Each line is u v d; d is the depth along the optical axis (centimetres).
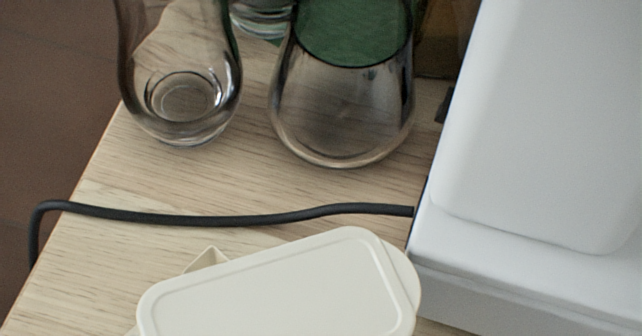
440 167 46.3
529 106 39.6
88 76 157.7
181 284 46.6
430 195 49.1
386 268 47.1
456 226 49.6
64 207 59.1
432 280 50.9
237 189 60.5
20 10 164.0
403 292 46.5
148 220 58.6
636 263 48.7
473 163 44.2
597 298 47.8
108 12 164.1
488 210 47.1
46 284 57.2
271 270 47.1
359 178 61.0
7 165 149.4
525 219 46.8
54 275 57.5
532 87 38.6
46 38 161.3
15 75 157.6
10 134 152.1
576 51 36.2
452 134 43.7
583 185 43.0
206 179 60.8
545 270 48.5
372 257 47.6
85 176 60.8
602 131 39.5
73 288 57.1
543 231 47.2
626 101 37.6
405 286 46.8
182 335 45.4
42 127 152.9
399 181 60.9
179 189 60.4
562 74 37.5
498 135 41.9
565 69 37.2
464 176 45.3
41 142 151.5
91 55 159.9
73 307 56.5
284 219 57.9
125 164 61.3
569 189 43.6
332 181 60.8
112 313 56.4
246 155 61.7
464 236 49.4
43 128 152.8
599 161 41.2
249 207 59.9
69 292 57.0
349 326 45.8
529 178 43.8
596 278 48.3
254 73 64.8
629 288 48.1
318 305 46.3
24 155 150.3
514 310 50.8
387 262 47.3
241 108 63.5
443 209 48.9
